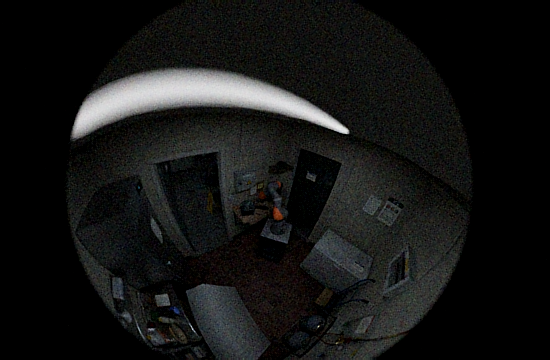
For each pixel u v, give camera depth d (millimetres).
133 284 377
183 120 951
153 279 591
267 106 594
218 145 1385
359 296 845
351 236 1717
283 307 1288
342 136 1504
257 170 2047
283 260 2159
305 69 123
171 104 358
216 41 56
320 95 236
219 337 425
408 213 901
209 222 2765
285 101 245
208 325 532
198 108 660
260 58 106
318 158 2078
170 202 1301
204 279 1520
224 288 1193
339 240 1711
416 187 779
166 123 834
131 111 212
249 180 1851
